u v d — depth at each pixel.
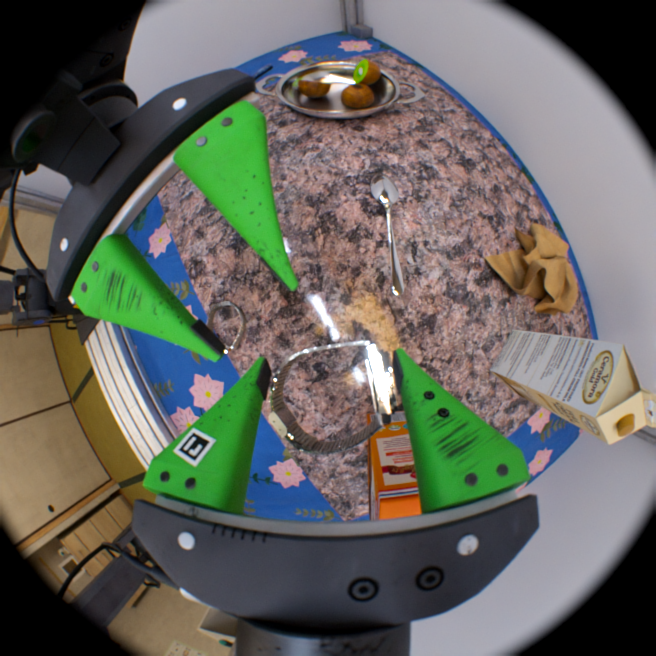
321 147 0.307
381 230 0.309
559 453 0.297
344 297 0.320
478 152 0.279
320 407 0.334
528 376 0.218
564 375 0.161
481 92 0.220
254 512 0.364
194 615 0.576
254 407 0.102
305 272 0.323
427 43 0.194
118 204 0.068
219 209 0.080
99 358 0.334
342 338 0.324
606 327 0.240
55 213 0.289
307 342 0.329
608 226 0.157
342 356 0.326
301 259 0.322
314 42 0.282
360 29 0.235
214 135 0.066
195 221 0.334
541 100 0.126
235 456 0.078
